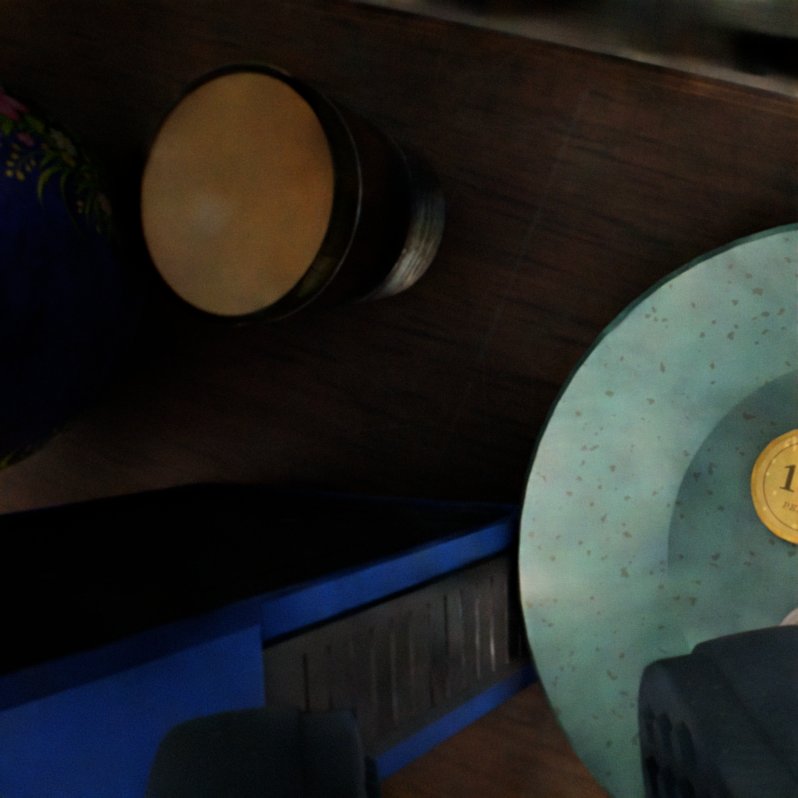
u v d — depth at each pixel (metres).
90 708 0.129
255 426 0.301
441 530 0.256
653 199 0.283
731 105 0.280
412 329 0.293
